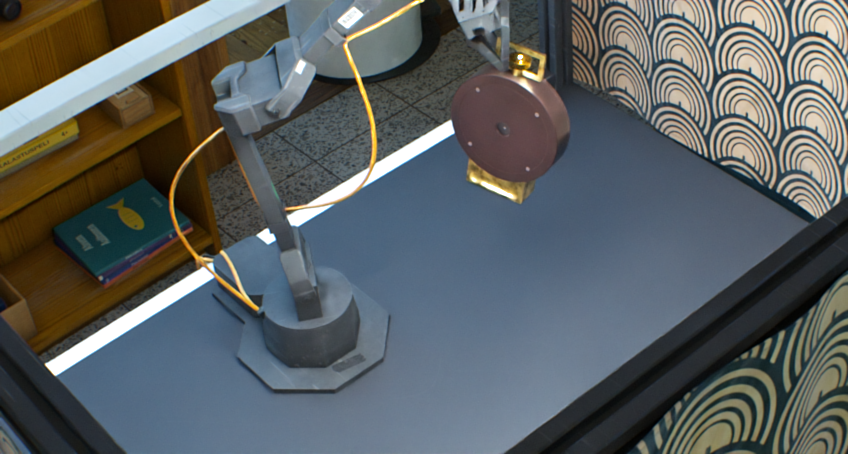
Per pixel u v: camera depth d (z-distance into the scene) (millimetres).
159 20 2837
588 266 2143
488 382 1991
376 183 2297
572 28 2402
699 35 2170
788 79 2090
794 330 968
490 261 2159
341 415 1960
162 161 3219
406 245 2192
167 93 2996
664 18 2209
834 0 1936
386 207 2255
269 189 1839
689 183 2265
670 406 933
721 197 2239
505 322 2070
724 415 976
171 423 1961
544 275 2134
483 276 2138
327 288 2015
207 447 1929
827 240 1032
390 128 3593
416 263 2163
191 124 3009
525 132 1804
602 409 925
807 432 1092
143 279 3134
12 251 3184
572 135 2361
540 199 2253
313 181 3462
